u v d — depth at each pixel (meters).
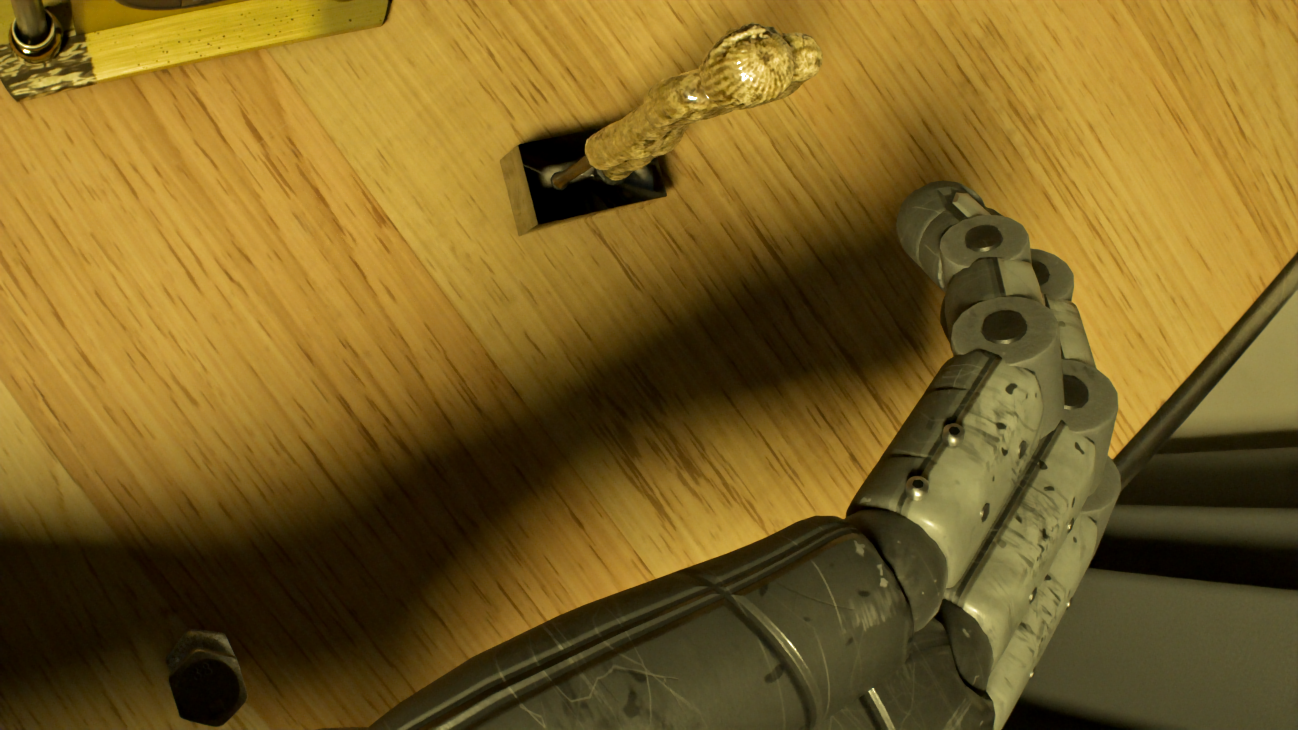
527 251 0.378
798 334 0.404
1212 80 0.471
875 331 0.413
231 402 0.348
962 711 0.154
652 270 0.390
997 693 0.176
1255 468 0.921
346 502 0.356
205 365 0.346
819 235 0.409
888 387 0.413
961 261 0.181
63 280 0.335
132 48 0.341
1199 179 0.464
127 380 0.339
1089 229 0.445
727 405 0.395
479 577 0.367
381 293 0.363
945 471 0.152
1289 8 0.490
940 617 0.160
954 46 0.432
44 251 0.334
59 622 0.328
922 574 0.145
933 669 0.152
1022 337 0.165
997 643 0.163
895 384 0.414
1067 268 0.207
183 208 0.347
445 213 0.371
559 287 0.380
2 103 0.333
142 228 0.343
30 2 0.294
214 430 0.346
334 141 0.362
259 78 0.356
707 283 0.396
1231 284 0.466
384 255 0.365
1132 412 0.445
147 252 0.343
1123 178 0.452
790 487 0.400
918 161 0.423
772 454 0.398
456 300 0.370
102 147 0.341
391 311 0.364
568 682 0.134
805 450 0.402
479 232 0.374
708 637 0.137
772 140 0.406
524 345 0.376
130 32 0.341
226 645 0.333
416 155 0.369
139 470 0.338
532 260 0.378
